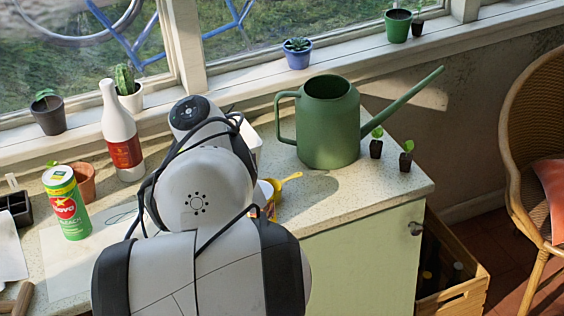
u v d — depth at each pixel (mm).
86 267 1399
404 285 1779
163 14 1618
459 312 2054
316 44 1851
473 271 2075
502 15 1952
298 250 617
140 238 1459
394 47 1838
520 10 1971
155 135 1704
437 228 2229
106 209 1545
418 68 1958
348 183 1566
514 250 2360
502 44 2040
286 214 1494
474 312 2093
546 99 2053
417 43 1848
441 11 1962
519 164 2095
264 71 1776
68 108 1663
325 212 1491
